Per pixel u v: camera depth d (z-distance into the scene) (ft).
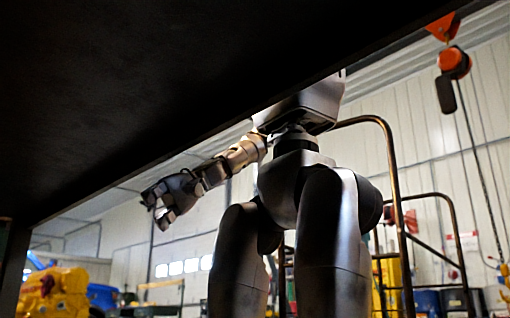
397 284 21.806
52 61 2.100
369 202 2.030
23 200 4.338
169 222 2.703
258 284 2.428
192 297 36.374
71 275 20.083
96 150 3.133
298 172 2.301
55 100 2.455
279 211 2.356
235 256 2.402
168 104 2.494
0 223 5.157
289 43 1.962
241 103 2.280
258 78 2.222
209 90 2.348
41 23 1.841
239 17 1.801
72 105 2.509
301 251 1.920
